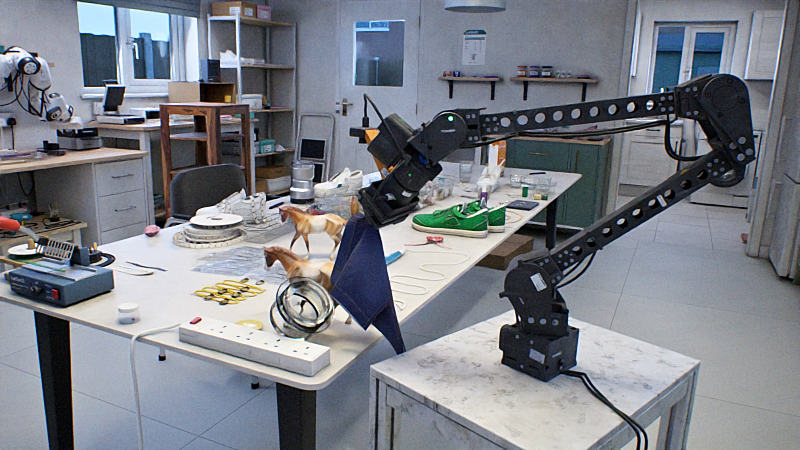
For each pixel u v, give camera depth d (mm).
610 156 4963
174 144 5249
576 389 938
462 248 1815
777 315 3419
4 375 2503
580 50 4900
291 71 6151
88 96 4391
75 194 3867
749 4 6623
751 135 840
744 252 4754
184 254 1677
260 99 5727
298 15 5985
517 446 790
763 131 6347
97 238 3856
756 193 4572
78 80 4331
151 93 5106
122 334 1162
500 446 816
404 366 1001
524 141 4733
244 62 5435
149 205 4315
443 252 1764
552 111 914
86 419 2204
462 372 985
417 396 923
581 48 4894
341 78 5915
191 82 4976
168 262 1600
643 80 7257
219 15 5367
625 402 902
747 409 2393
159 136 4331
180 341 1125
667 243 4972
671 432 1072
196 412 2278
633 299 3629
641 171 6939
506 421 844
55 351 1468
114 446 2049
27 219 3461
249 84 6050
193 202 2646
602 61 4844
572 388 941
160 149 5113
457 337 1121
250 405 2340
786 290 3858
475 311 3375
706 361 2816
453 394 914
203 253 1691
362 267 1078
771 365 2786
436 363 1015
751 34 6568
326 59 5946
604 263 4359
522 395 916
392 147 966
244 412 2289
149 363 2656
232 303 1317
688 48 7127
